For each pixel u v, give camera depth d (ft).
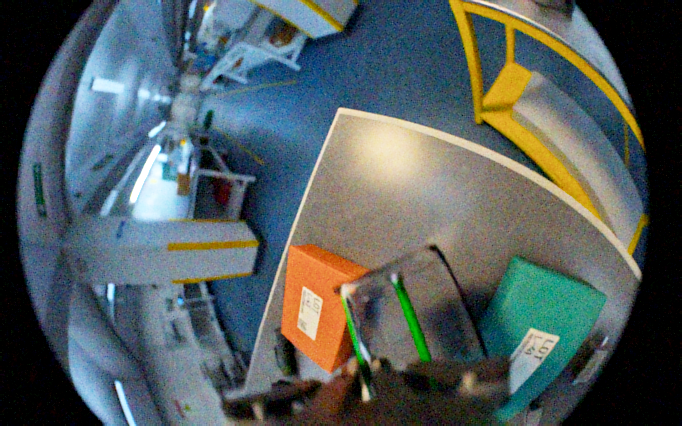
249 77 10.509
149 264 3.802
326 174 1.091
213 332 11.158
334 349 0.770
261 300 7.125
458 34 2.497
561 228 0.332
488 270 0.525
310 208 1.165
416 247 0.731
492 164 0.537
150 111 19.570
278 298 1.375
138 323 7.298
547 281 0.274
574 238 0.282
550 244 0.361
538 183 0.415
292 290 0.994
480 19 1.994
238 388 7.703
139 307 8.547
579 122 0.802
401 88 3.585
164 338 7.992
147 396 3.057
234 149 10.182
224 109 13.919
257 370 1.767
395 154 0.814
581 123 0.775
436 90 3.060
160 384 4.691
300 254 0.957
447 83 2.886
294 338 0.977
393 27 3.609
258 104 8.516
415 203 0.746
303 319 0.924
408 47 3.388
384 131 0.854
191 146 7.892
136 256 3.410
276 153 6.727
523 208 0.452
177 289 12.709
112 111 6.201
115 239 2.937
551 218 0.367
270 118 7.372
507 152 2.235
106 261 2.596
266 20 4.224
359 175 0.940
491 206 0.539
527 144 1.684
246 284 8.148
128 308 7.411
